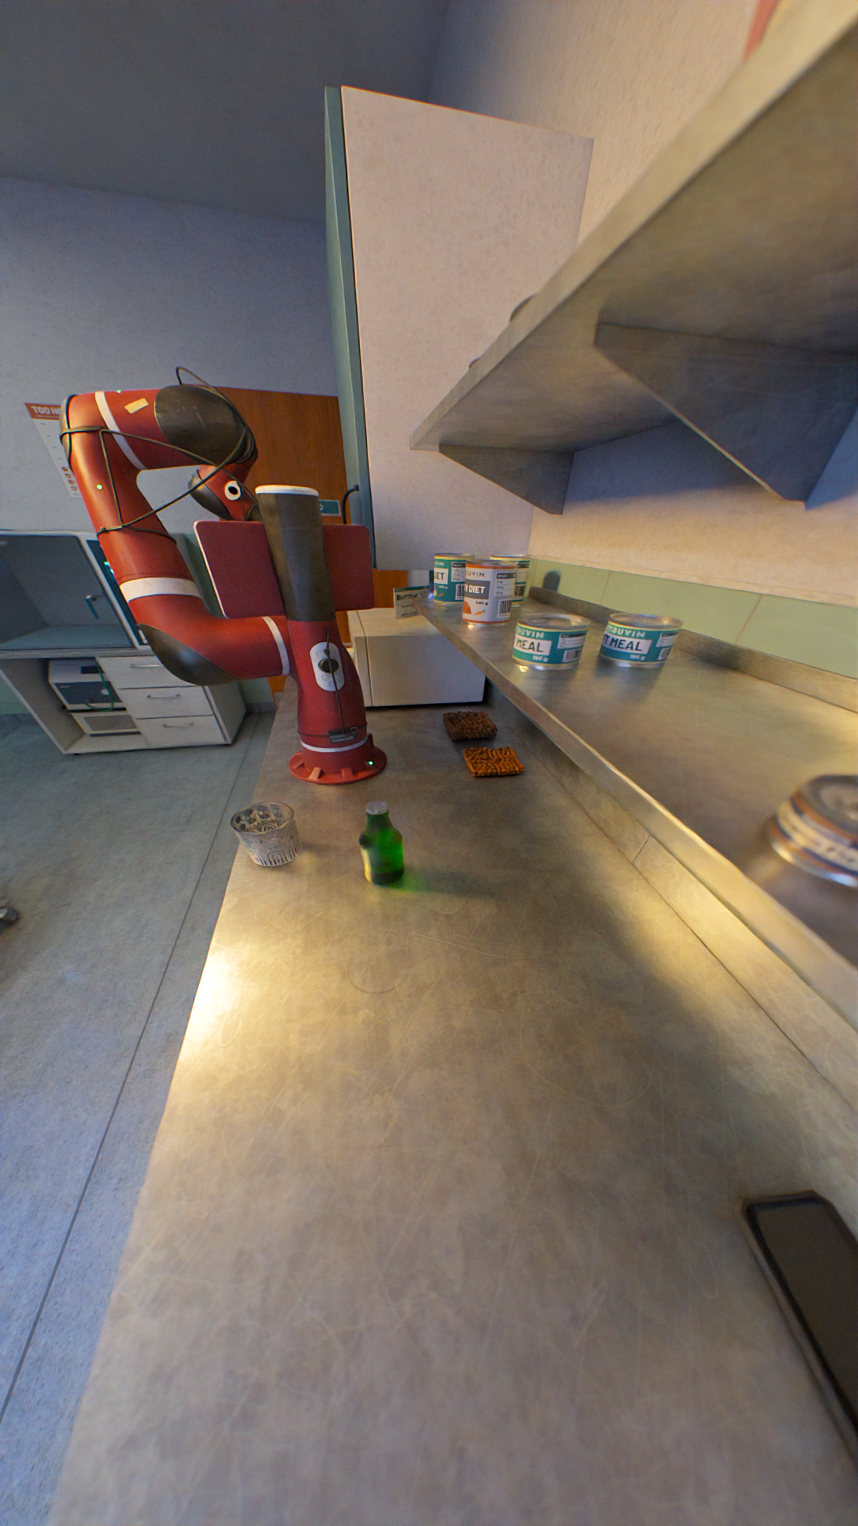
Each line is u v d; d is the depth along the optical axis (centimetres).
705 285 22.9
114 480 59.8
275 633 72.2
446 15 96.9
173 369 184.6
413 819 76.5
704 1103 39.2
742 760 27.7
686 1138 36.9
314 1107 38.2
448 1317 28.2
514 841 71.7
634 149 51.1
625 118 51.7
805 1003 42.1
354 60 106.8
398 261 61.6
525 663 45.8
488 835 73.0
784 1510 22.8
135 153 135.4
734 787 24.7
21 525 211.9
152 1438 24.2
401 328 66.3
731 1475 23.7
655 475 54.8
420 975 49.8
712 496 47.2
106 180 146.4
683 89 44.0
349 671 80.0
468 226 60.5
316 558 62.4
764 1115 38.5
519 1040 43.7
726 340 29.1
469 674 119.7
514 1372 26.4
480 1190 33.7
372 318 65.0
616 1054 42.7
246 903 58.6
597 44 54.5
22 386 179.9
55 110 121.9
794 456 35.1
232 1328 27.6
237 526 59.3
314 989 48.0
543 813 79.1
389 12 96.7
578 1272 30.0
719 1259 30.7
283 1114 37.7
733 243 19.6
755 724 33.1
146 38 103.1
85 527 217.2
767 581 42.5
